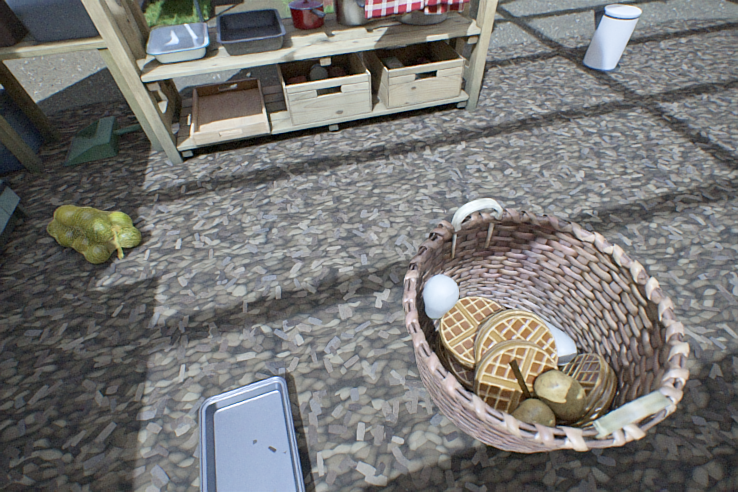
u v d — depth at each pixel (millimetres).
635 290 709
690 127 1585
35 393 884
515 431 513
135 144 1610
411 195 1335
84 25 1224
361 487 739
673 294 1025
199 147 1581
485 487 733
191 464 774
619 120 1641
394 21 1545
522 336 739
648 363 651
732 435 785
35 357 946
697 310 989
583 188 1336
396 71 1494
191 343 962
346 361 918
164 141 1413
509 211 803
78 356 945
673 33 2311
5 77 1420
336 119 1566
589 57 1973
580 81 1904
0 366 931
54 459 787
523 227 828
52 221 1184
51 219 1295
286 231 1223
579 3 2756
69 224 1166
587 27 2419
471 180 1381
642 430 513
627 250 1135
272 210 1300
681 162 1425
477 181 1376
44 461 785
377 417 827
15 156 1417
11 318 1027
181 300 1052
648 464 753
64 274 1128
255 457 777
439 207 1288
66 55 2323
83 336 983
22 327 1007
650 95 1786
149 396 872
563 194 1317
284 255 1157
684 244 1146
